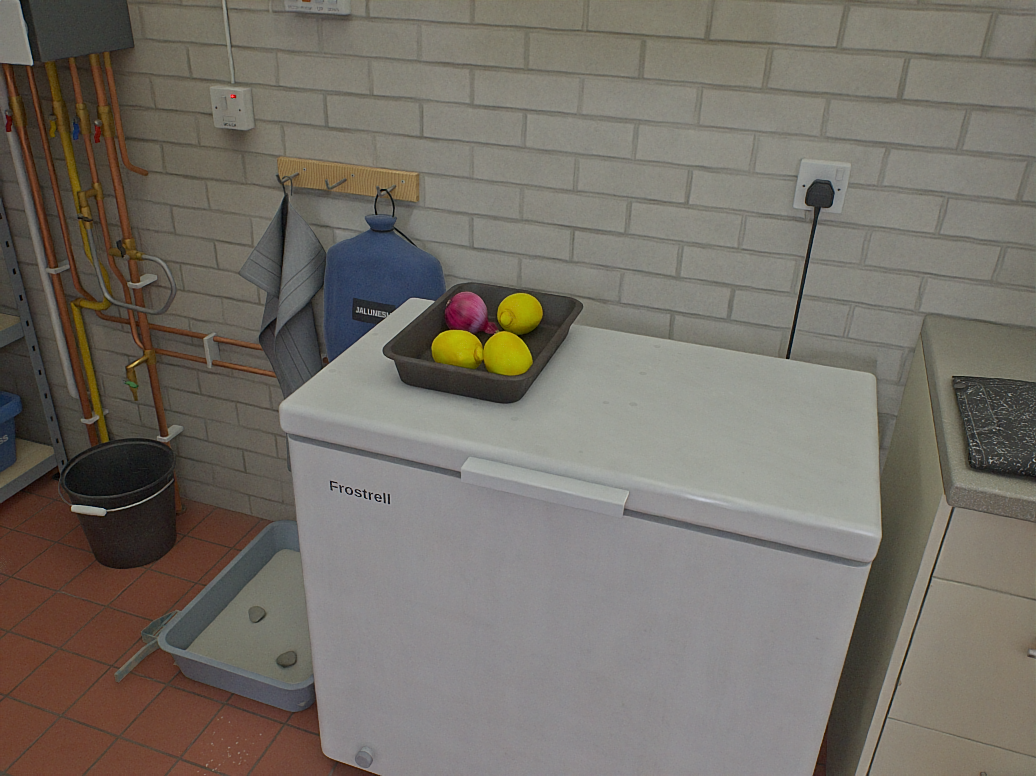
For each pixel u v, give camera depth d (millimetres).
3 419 2422
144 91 2006
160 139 2049
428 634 1488
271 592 2166
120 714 1877
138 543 2258
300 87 1868
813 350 1739
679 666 1330
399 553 1427
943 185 1531
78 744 1807
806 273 1628
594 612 1341
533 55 1673
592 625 1354
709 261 1732
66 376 2414
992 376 1407
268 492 2445
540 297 1641
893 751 1402
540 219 1814
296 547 2319
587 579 1317
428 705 1569
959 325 1588
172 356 2291
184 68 1944
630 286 1811
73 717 1867
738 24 1530
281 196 2004
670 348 1587
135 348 2375
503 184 1808
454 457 1296
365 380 1447
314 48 1819
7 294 2453
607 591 1314
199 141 2015
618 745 1449
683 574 1253
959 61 1442
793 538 1161
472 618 1435
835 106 1534
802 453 1280
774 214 1650
